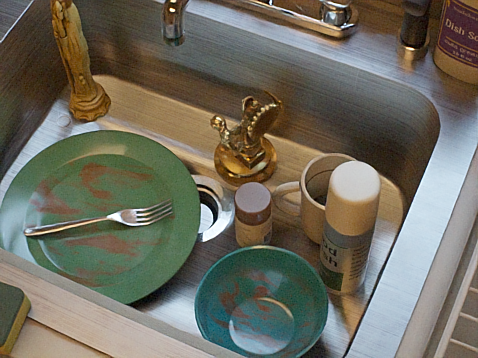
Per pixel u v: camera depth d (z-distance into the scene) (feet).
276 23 3.638
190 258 3.750
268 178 3.940
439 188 3.197
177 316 3.612
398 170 3.837
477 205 3.169
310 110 3.827
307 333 3.460
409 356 2.877
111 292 3.616
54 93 4.181
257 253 3.539
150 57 4.040
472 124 3.342
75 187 3.935
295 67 3.662
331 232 3.269
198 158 4.013
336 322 3.573
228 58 3.807
